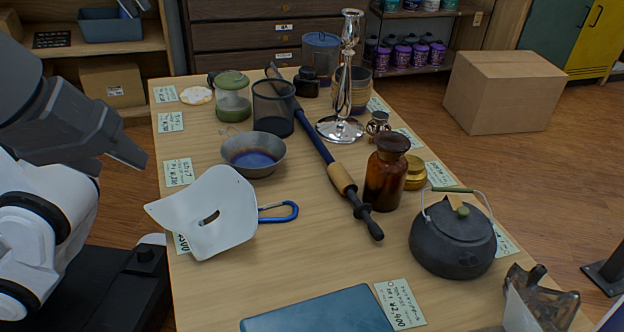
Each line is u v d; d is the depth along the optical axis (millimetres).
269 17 2034
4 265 960
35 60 366
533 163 2202
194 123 913
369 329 466
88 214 981
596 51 2807
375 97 1074
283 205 735
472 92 2291
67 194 844
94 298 1176
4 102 341
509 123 2378
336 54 1055
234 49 2070
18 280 993
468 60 2303
